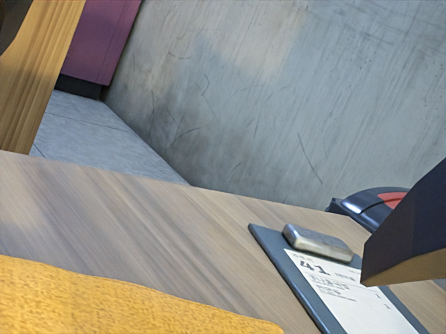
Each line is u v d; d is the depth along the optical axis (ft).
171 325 1.069
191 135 10.331
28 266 1.050
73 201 1.443
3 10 0.385
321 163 8.476
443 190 0.441
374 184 7.879
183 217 1.597
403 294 1.716
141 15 11.771
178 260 1.391
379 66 8.090
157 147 10.878
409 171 7.583
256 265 1.519
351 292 1.551
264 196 9.070
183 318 1.100
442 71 7.492
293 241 1.646
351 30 8.472
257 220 1.772
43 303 0.975
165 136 10.777
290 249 1.640
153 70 11.278
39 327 0.928
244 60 9.760
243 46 9.821
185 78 10.649
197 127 10.262
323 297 1.467
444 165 0.457
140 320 1.047
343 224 2.025
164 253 1.394
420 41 7.748
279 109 9.125
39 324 0.933
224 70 10.031
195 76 10.483
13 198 1.350
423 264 0.426
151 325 1.048
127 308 1.060
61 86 11.759
